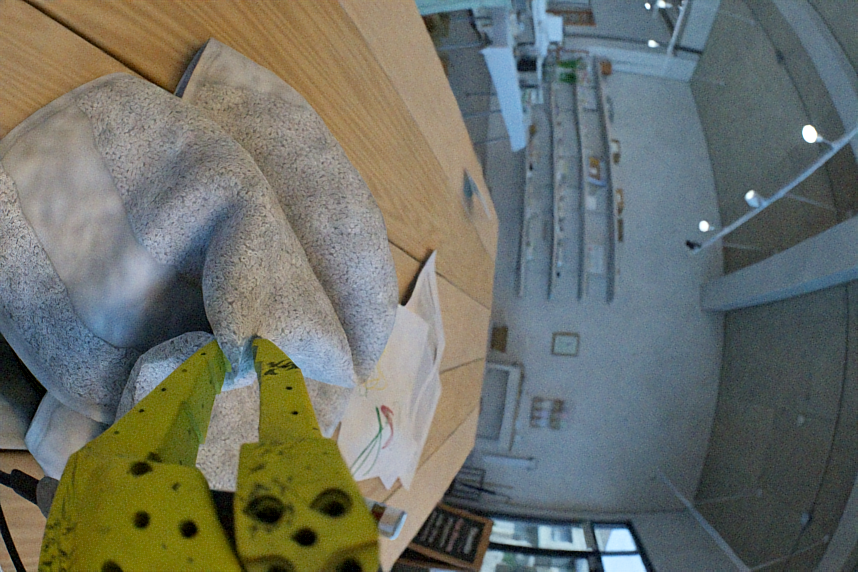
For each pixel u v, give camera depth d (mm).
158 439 50
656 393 3765
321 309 130
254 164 107
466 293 786
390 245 370
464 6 1505
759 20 1662
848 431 893
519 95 2525
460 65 3356
